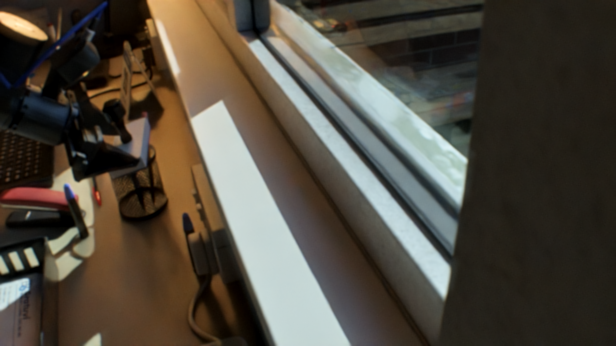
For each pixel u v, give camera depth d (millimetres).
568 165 95
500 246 124
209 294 678
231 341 571
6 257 687
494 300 132
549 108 96
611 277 89
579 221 95
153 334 626
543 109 98
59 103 547
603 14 77
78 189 896
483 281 135
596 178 88
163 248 757
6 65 480
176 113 1106
